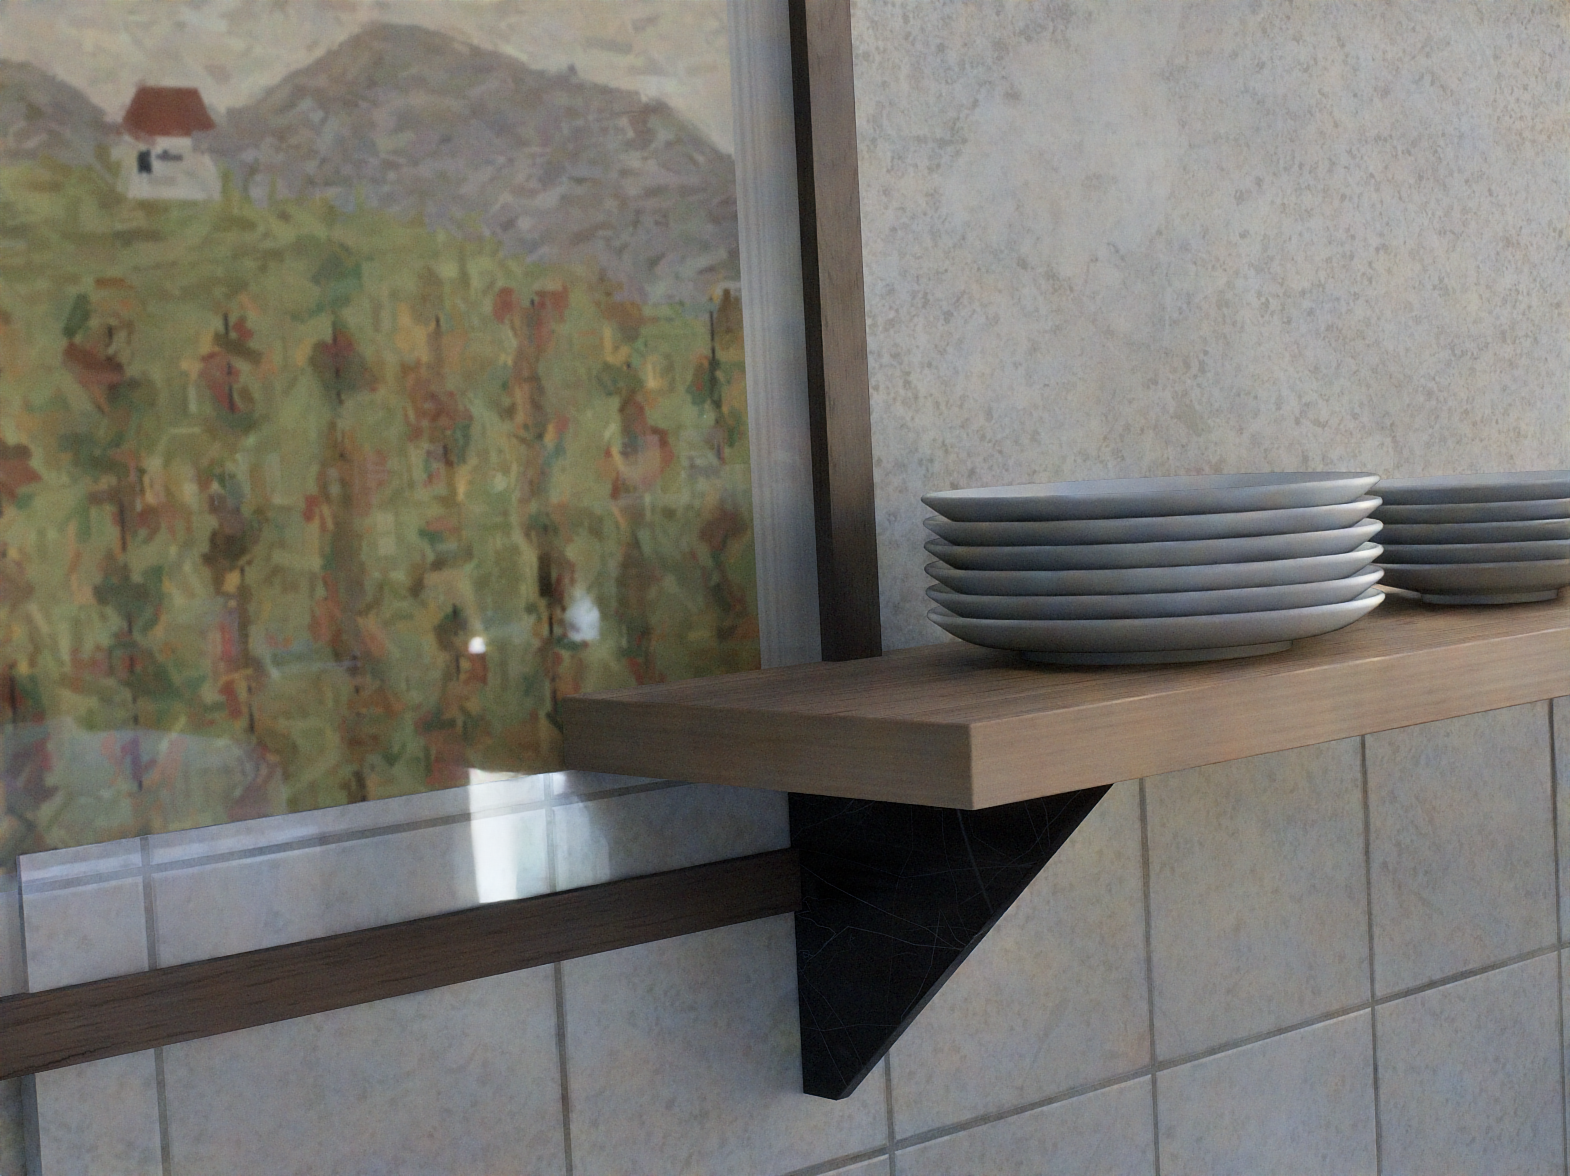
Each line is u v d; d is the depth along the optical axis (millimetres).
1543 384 1336
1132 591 908
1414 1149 1254
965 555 939
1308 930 1199
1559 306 1344
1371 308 1243
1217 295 1170
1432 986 1261
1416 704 930
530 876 917
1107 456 1125
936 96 1056
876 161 1035
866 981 969
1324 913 1206
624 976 945
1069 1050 1097
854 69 1027
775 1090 992
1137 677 891
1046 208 1098
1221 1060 1160
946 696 863
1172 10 1148
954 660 984
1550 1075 1327
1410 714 928
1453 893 1271
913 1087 1039
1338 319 1226
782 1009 994
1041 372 1098
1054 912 1090
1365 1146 1229
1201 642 911
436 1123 893
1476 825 1283
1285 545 908
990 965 1066
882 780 815
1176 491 897
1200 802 1149
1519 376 1322
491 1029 908
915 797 805
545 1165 923
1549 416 1340
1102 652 924
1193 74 1158
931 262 1056
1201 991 1151
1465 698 950
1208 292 1166
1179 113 1152
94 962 811
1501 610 1075
